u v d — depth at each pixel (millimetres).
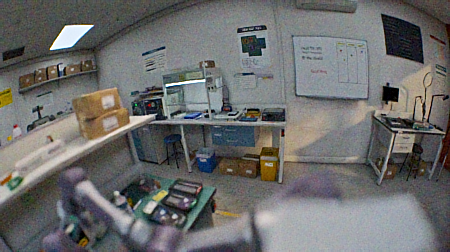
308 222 129
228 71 2400
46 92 2309
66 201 310
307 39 1820
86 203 314
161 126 2851
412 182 1209
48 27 1238
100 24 2096
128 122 790
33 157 363
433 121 1159
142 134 2697
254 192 1958
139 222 341
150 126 2602
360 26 1435
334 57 1756
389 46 1299
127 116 779
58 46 2059
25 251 251
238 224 274
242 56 2248
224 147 2860
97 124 629
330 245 99
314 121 2171
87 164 766
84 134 639
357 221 110
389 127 1311
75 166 691
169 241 315
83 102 575
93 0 1286
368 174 1747
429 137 1267
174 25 2426
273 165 2019
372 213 110
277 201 245
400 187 1265
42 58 2014
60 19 1261
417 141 1436
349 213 123
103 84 3573
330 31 1662
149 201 849
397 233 73
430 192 852
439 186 786
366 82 1662
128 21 2446
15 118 1602
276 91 2246
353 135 1983
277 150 2092
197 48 2439
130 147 1051
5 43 674
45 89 2274
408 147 1165
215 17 2165
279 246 114
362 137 1927
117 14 1989
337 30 1613
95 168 816
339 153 2152
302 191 233
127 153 1057
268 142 2543
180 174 2508
